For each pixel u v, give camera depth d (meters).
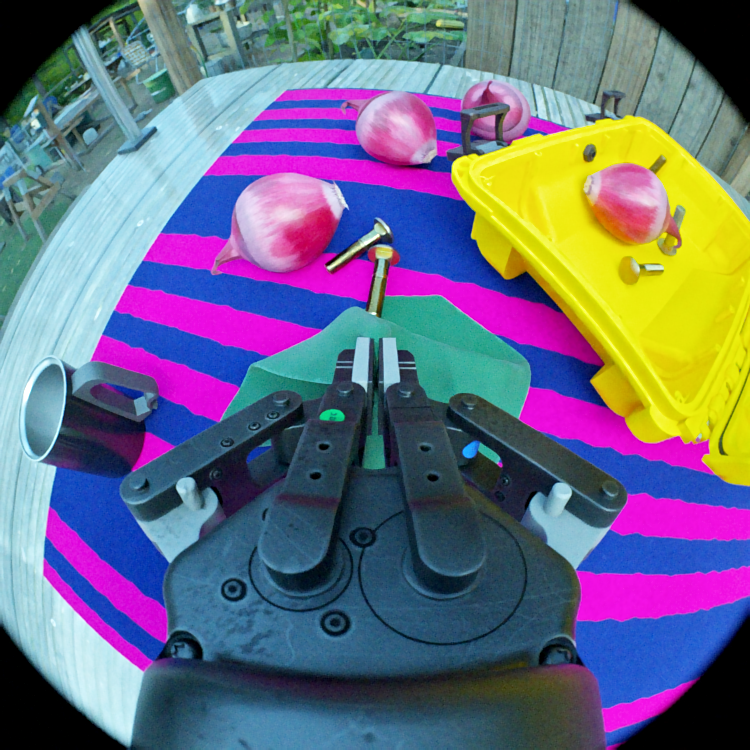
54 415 0.180
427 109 0.239
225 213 0.291
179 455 0.078
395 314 0.235
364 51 1.048
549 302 0.231
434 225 0.262
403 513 0.068
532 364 0.217
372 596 0.051
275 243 0.204
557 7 0.394
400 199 0.276
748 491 0.153
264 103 0.382
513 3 0.444
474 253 0.250
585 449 0.194
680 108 0.457
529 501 0.084
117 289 0.281
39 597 0.171
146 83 2.169
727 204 0.176
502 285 0.239
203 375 0.234
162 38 0.612
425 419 0.093
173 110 0.436
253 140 0.336
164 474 0.072
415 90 0.360
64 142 1.840
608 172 0.196
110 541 0.194
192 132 0.379
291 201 0.195
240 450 0.085
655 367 0.196
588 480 0.071
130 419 0.207
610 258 0.232
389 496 0.072
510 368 0.199
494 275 0.242
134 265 0.289
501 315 0.231
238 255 0.230
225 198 0.300
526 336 0.224
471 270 0.245
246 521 0.064
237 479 0.086
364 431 0.110
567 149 0.201
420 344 0.213
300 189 0.197
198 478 0.076
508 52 0.616
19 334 0.289
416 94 0.349
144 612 0.173
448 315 0.232
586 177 0.230
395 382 0.112
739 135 0.346
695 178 0.199
